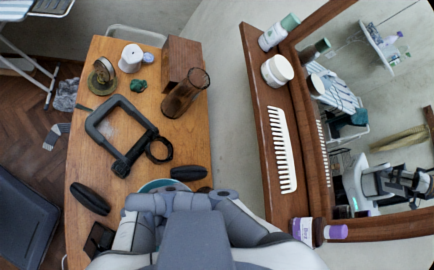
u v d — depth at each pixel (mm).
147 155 584
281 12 504
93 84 561
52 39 1089
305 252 53
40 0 550
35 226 778
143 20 1124
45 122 1165
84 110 539
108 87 585
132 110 577
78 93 541
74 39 1152
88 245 413
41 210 826
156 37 1224
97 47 609
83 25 1057
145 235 92
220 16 815
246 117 609
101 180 514
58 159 1159
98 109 520
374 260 242
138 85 626
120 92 614
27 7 499
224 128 706
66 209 440
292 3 467
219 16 823
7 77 1043
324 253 335
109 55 626
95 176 508
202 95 776
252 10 622
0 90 995
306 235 289
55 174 1121
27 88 1130
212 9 893
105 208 443
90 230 457
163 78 678
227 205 101
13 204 740
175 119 688
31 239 739
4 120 985
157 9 1057
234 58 693
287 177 354
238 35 684
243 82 637
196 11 1075
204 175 606
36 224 785
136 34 1172
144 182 575
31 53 1144
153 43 1279
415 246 185
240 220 87
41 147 1111
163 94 692
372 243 256
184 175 568
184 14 1119
